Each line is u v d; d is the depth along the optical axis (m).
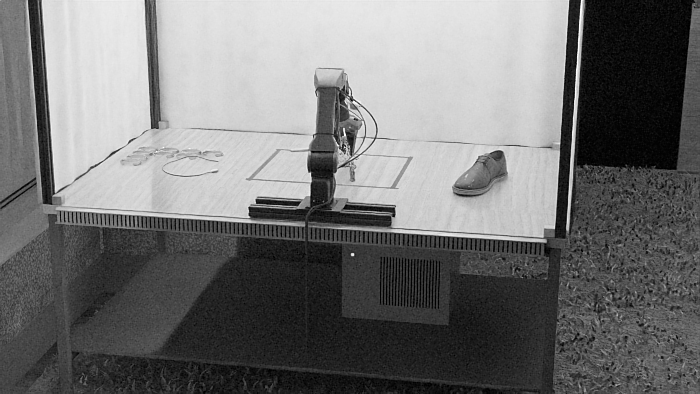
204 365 4.117
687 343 4.287
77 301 4.483
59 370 3.697
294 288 4.190
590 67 6.412
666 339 4.357
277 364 3.600
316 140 3.402
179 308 4.010
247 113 4.368
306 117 4.326
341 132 3.965
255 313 3.973
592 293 4.778
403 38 4.176
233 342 3.750
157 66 4.356
